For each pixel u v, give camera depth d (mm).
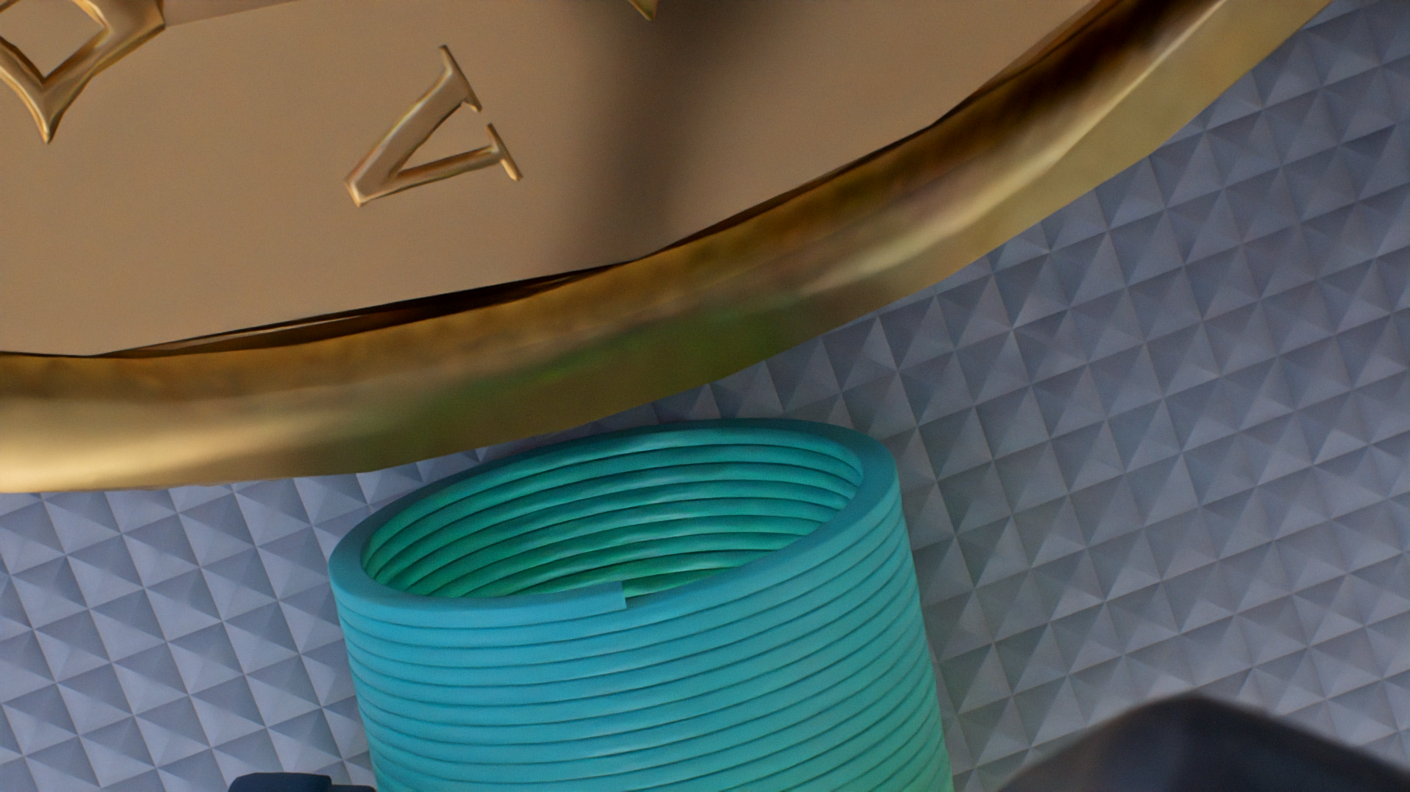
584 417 259
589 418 259
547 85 254
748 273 257
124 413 258
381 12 253
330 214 256
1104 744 108
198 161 255
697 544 281
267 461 259
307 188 256
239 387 258
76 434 258
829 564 249
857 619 252
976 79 255
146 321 258
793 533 277
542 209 257
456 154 256
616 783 247
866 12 254
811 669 249
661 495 281
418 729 253
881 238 256
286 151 255
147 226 256
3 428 258
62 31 252
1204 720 106
